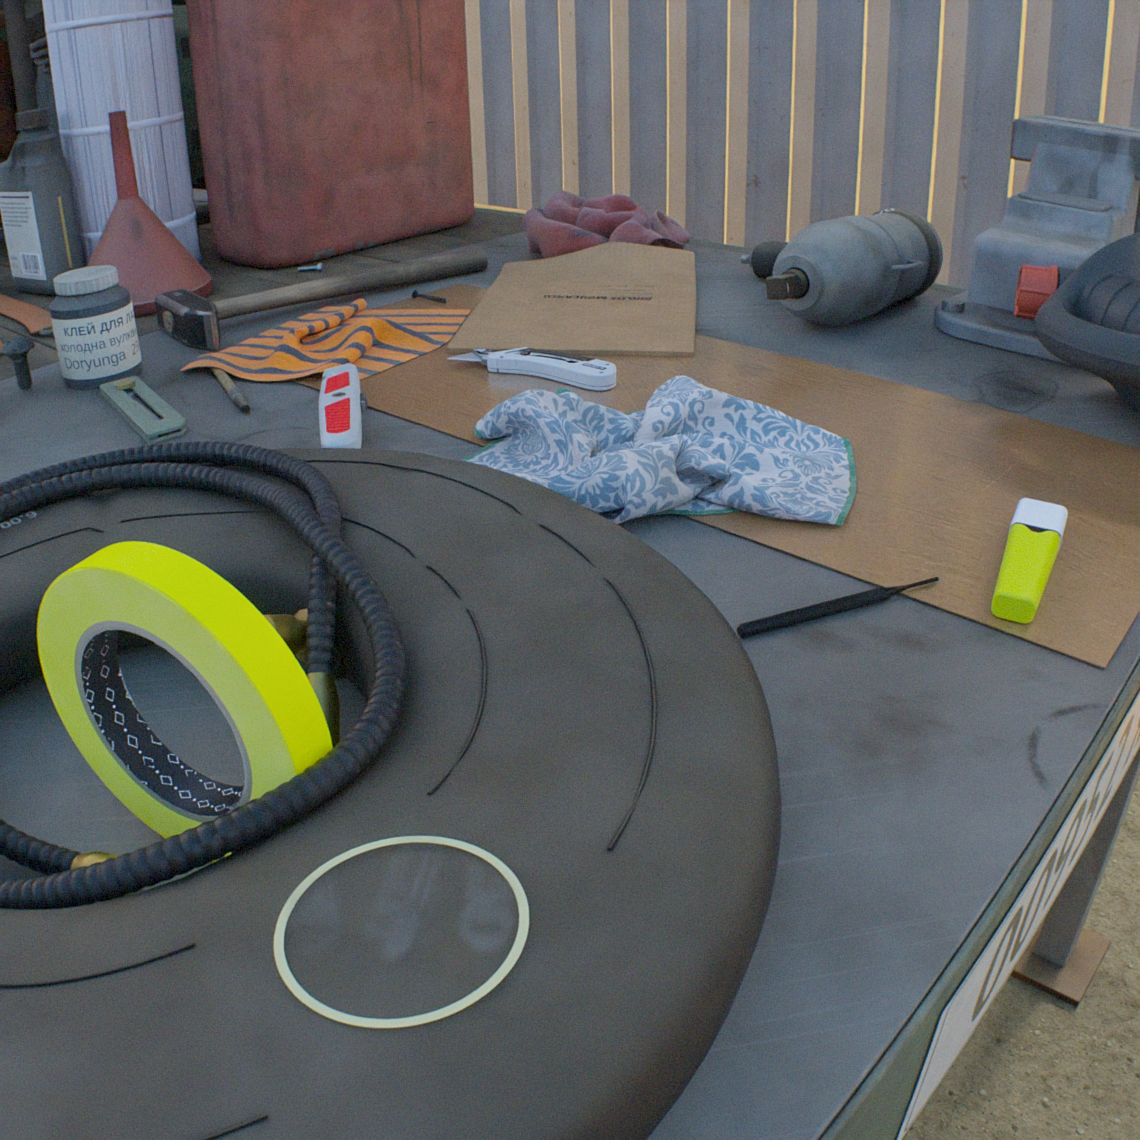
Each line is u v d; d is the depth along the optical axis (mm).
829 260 875
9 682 453
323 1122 220
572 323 948
